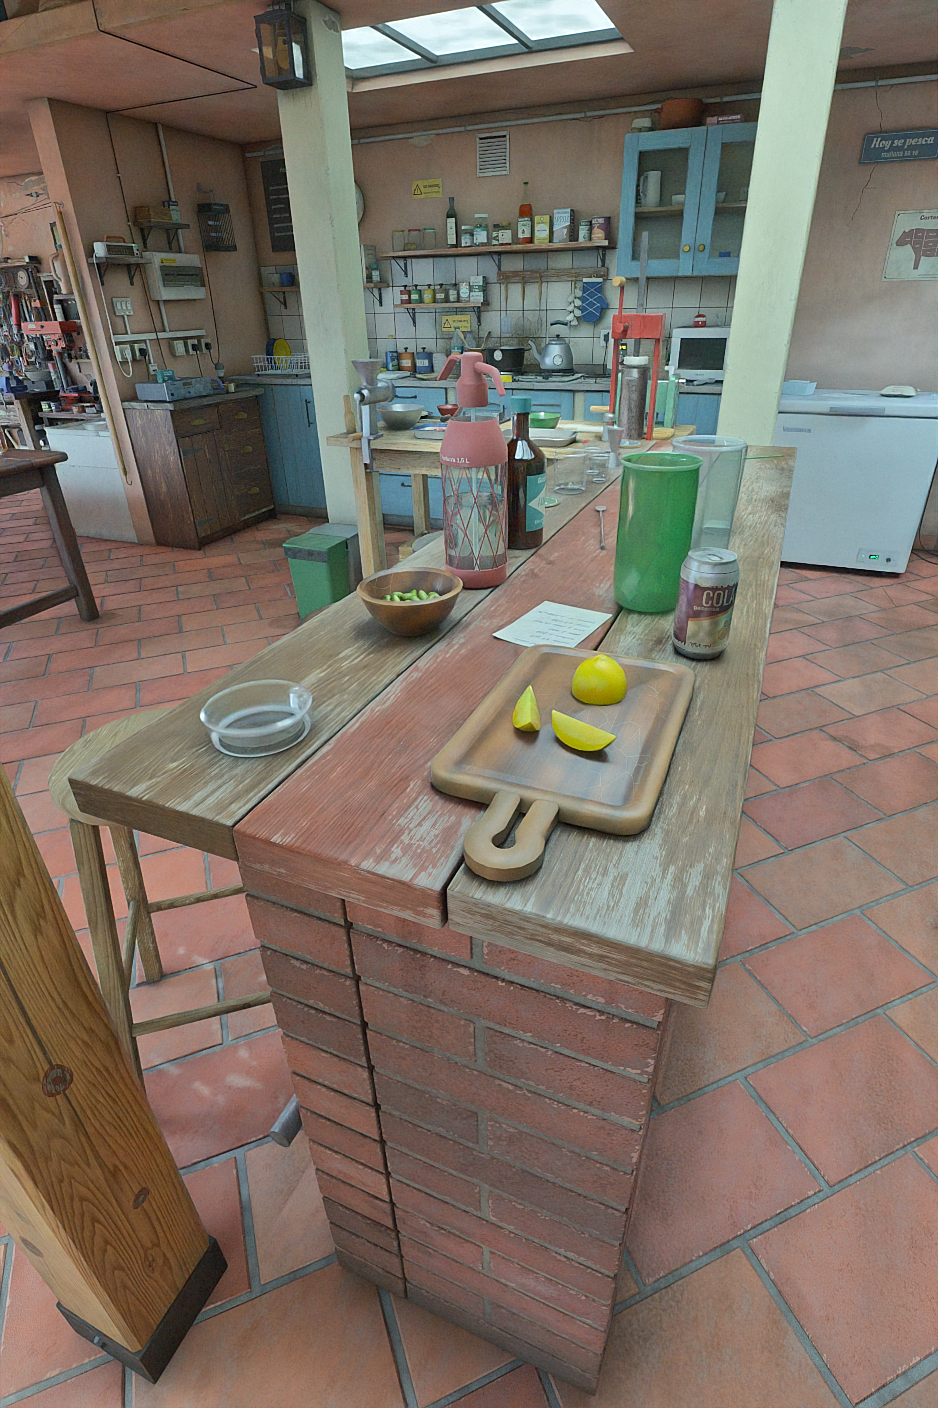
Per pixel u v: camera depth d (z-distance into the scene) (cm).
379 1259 101.7
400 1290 104.3
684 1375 97.7
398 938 64.0
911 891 176.9
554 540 129.2
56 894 70.0
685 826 58.8
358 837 58.6
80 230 365.8
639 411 231.6
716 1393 95.9
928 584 360.9
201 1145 126.5
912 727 242.9
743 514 141.7
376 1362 99.7
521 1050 64.3
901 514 352.0
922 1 250.5
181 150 412.7
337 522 332.4
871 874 182.1
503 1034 64.4
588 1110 65.0
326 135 257.0
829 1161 121.8
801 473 361.0
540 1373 98.5
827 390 380.0
